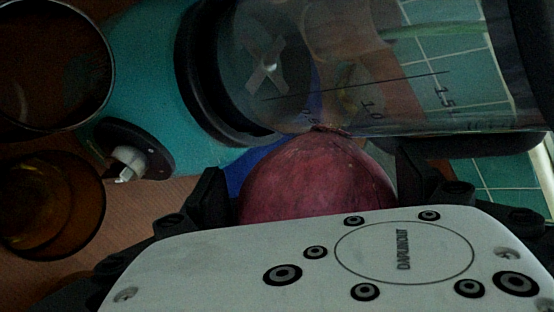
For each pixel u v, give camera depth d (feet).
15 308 1.153
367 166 0.606
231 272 0.319
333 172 0.573
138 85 1.073
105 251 1.351
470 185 0.480
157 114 1.081
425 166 0.526
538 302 0.262
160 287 0.318
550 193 2.679
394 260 0.307
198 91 1.003
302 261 0.319
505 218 0.439
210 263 0.339
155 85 1.060
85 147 1.282
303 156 0.595
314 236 0.359
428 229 0.351
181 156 1.163
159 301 0.300
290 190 0.564
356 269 0.300
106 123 1.112
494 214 0.450
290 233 0.373
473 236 0.335
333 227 0.375
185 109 1.049
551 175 2.670
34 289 1.193
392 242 0.333
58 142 1.281
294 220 0.407
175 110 1.068
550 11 0.522
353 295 0.270
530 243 0.414
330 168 0.577
